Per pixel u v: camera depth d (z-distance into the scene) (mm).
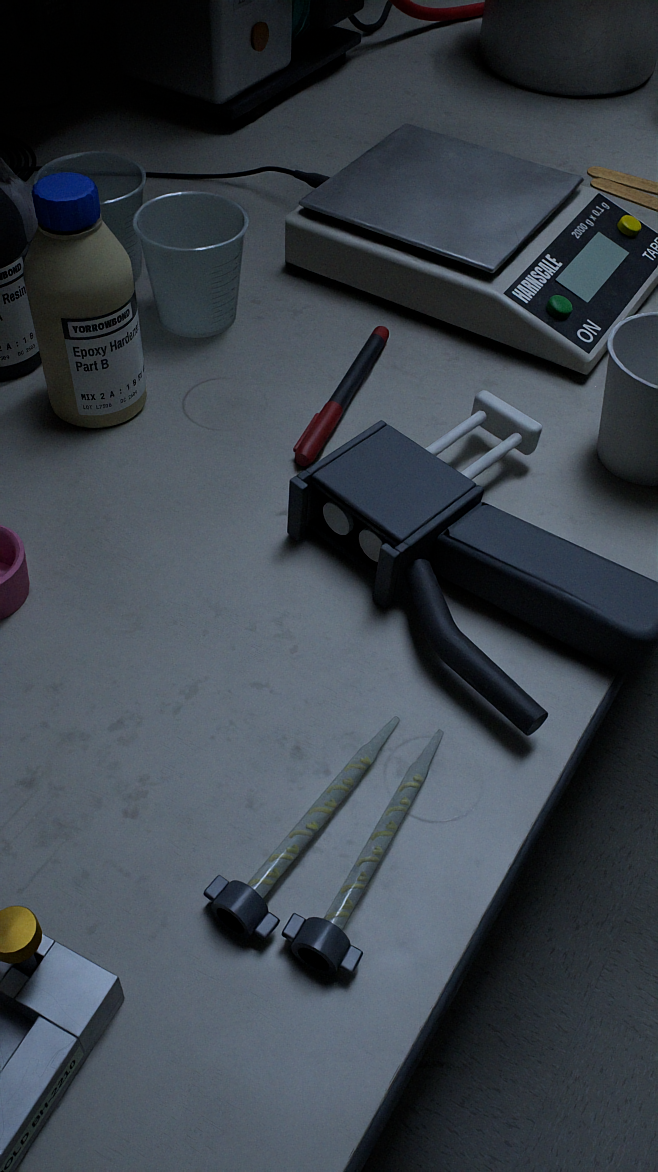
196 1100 353
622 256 688
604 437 571
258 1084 357
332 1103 354
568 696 474
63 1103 351
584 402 623
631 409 536
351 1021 373
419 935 395
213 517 545
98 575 514
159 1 790
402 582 502
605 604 470
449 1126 1167
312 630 495
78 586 509
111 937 390
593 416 614
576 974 1290
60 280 518
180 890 404
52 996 354
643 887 1372
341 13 883
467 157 727
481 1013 1253
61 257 514
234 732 454
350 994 379
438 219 667
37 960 371
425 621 472
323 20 871
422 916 400
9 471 563
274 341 654
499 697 447
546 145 855
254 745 450
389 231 655
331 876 410
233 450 582
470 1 1074
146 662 479
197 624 495
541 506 560
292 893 405
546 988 1277
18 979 357
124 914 397
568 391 630
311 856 416
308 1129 348
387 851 418
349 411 609
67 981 357
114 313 539
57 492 553
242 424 597
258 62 839
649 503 564
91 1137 344
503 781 443
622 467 570
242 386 621
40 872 407
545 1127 1170
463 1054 1220
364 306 684
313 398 616
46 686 467
